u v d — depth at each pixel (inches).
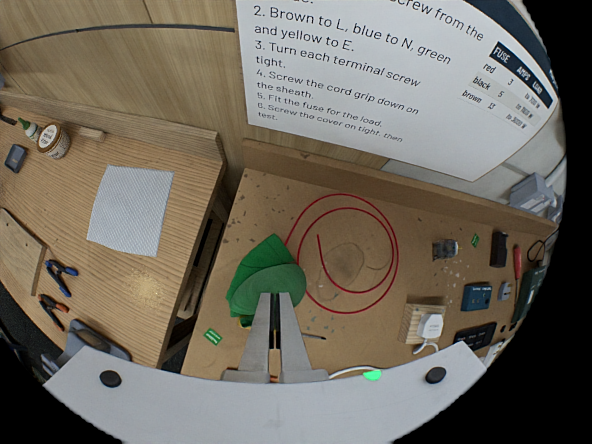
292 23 8.02
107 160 21.24
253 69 10.76
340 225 18.07
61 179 20.46
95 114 19.23
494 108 7.41
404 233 17.43
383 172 15.70
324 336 14.43
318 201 19.01
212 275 16.71
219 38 9.86
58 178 20.51
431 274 15.69
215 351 14.16
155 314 15.32
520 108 6.40
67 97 19.32
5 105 27.10
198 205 19.14
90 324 14.48
